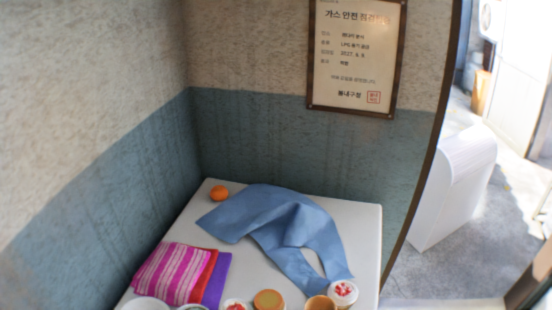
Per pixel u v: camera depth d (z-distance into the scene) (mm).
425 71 699
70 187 495
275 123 897
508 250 1512
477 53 3637
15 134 356
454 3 587
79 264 514
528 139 2354
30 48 357
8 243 335
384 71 728
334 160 904
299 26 739
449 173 1363
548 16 1767
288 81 822
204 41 827
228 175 1046
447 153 1388
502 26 2540
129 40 611
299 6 712
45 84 408
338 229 767
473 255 1549
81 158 522
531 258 1390
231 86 876
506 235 1634
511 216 1787
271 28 760
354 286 564
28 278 369
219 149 1001
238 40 800
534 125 2254
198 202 864
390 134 813
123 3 559
